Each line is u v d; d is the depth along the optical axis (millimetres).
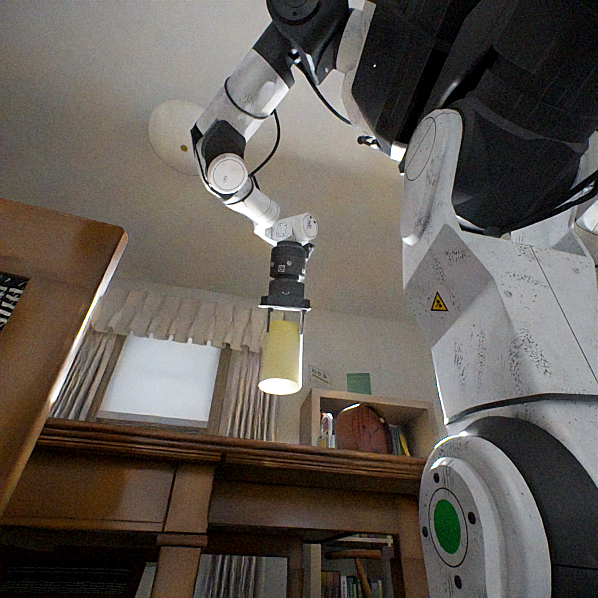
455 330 338
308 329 2837
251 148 1898
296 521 555
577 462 201
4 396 263
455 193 366
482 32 344
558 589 178
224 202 752
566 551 180
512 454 219
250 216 801
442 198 348
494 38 322
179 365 2439
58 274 303
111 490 438
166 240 2426
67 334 292
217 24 1472
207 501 453
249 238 2400
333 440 578
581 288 314
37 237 305
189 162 1776
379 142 562
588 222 568
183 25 1477
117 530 415
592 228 564
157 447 437
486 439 241
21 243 299
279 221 897
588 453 206
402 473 502
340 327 2922
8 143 1899
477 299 312
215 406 2295
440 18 414
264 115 651
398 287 2762
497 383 273
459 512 219
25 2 1428
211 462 452
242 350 2388
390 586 864
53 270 302
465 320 325
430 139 363
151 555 1149
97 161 1971
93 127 1822
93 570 1135
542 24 283
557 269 322
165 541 415
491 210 375
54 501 417
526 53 297
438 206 346
